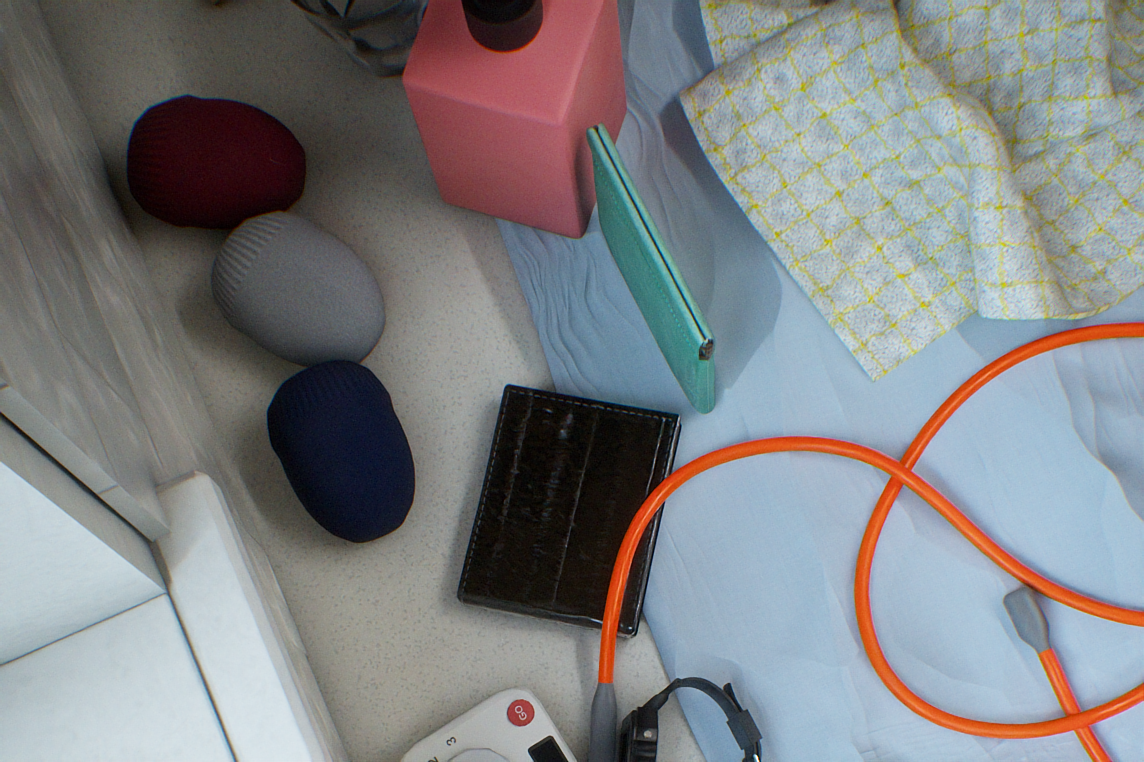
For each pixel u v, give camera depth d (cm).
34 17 94.4
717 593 90.0
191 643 67.2
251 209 92.6
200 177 91.4
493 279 94.1
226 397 94.0
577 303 93.2
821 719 88.6
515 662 90.5
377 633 91.3
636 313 92.9
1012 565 88.6
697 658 89.5
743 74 91.5
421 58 82.4
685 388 90.2
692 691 89.3
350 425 88.4
